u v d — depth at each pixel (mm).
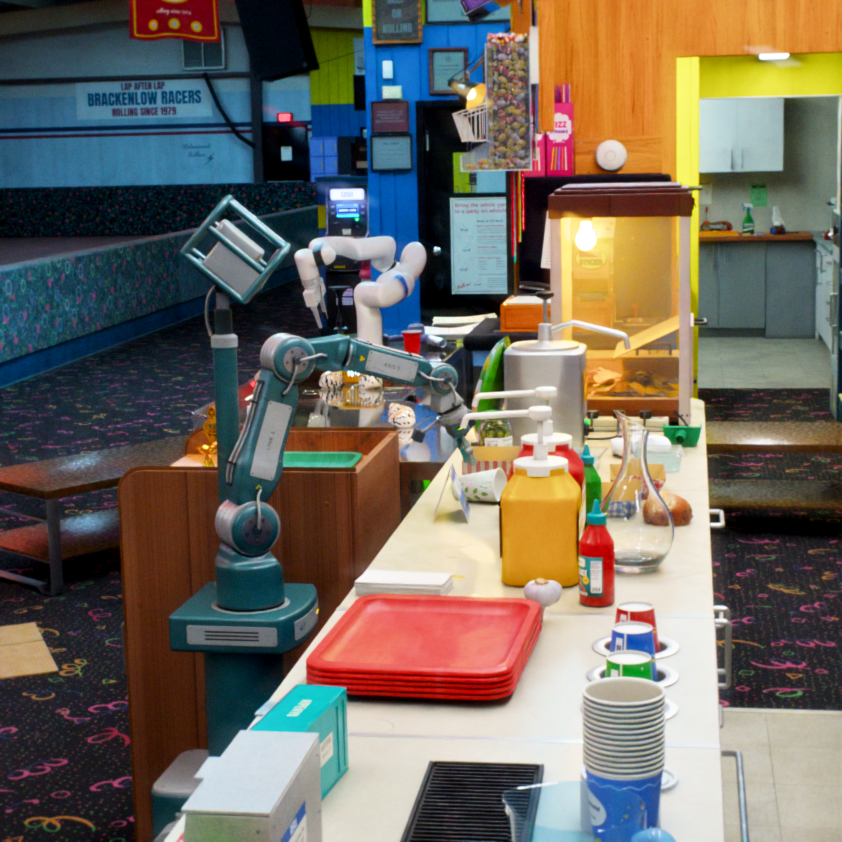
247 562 3600
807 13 6954
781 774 4884
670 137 7121
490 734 2359
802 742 5135
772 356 13930
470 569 3264
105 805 4777
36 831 4607
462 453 3853
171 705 4034
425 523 3664
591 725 1849
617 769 1837
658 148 7124
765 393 11977
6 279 13219
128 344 15884
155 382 13290
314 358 3609
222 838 1674
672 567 3242
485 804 2092
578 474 3338
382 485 4185
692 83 10763
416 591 3060
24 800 4829
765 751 5068
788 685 5666
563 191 4735
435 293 12543
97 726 5430
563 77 7152
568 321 4413
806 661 5917
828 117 15273
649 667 2422
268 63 13881
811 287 14973
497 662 2554
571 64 7138
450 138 12342
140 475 3953
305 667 2680
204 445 4485
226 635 3572
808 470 9233
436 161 12385
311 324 17234
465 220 12419
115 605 6858
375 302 6454
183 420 11423
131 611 4011
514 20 7146
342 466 4225
